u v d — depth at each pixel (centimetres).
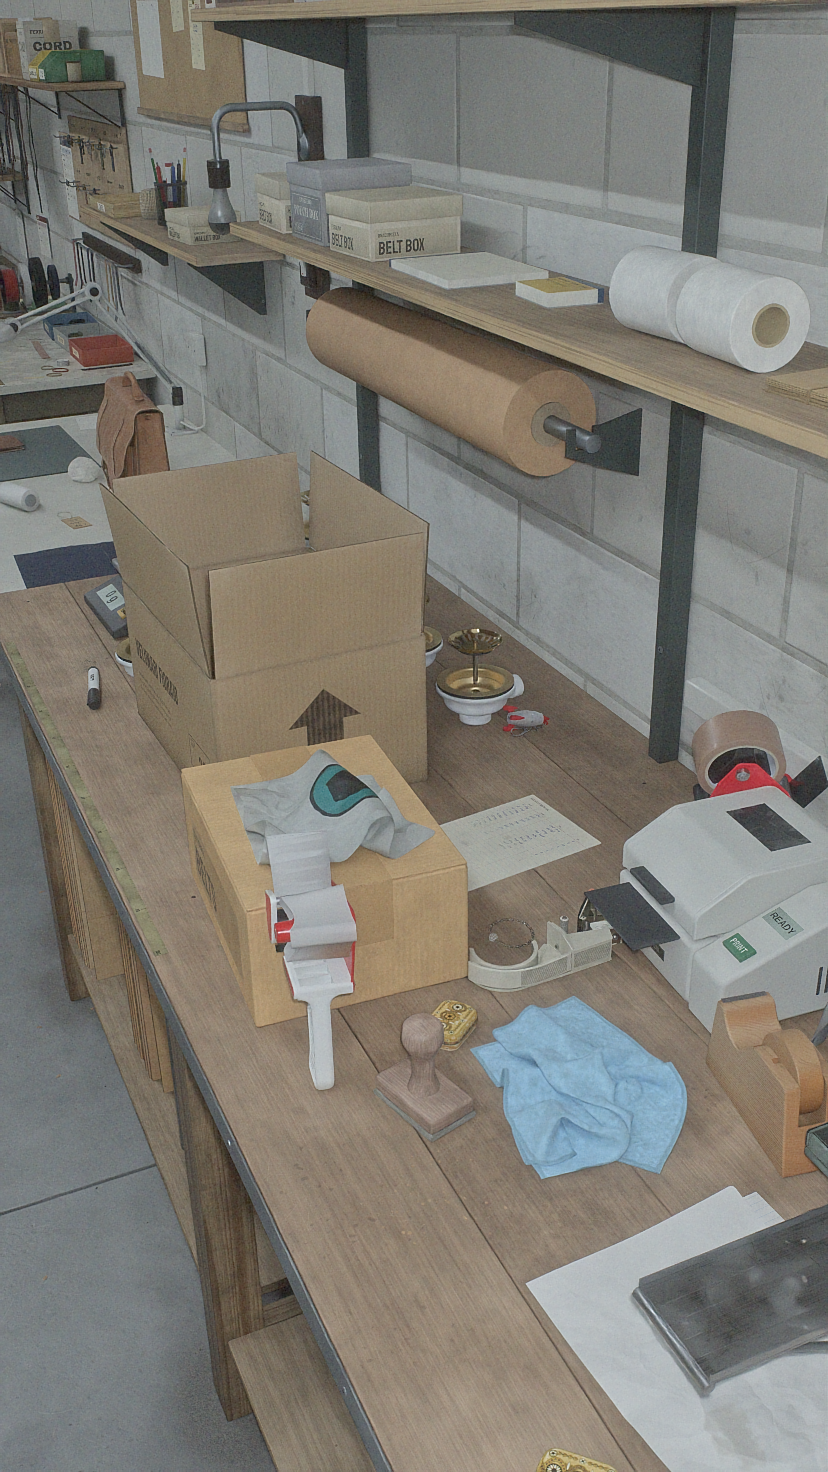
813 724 167.4
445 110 221.2
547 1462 99.1
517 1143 129.5
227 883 146.9
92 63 397.6
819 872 145.2
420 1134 131.5
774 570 168.2
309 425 310.7
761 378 134.2
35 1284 226.7
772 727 157.9
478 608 248.4
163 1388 208.8
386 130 242.6
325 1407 186.3
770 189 154.9
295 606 171.4
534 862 172.9
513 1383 107.2
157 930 162.0
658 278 145.7
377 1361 109.2
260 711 176.2
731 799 156.1
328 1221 122.1
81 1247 233.3
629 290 149.5
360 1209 123.3
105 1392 208.4
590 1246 119.0
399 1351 110.0
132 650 206.8
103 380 423.3
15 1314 221.5
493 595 241.7
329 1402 187.0
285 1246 120.0
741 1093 131.3
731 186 160.9
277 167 295.8
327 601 173.1
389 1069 136.1
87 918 265.3
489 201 214.2
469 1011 144.3
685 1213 121.4
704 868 146.2
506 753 199.1
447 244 209.1
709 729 158.1
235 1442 200.6
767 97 152.3
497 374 188.0
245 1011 148.4
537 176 199.9
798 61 146.8
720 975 139.5
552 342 153.7
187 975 154.2
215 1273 189.7
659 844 152.1
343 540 201.4
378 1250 119.1
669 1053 140.8
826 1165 118.2
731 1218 120.9
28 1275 228.3
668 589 183.8
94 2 407.3
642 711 203.4
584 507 206.9
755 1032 132.7
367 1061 140.8
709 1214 121.3
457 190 223.4
